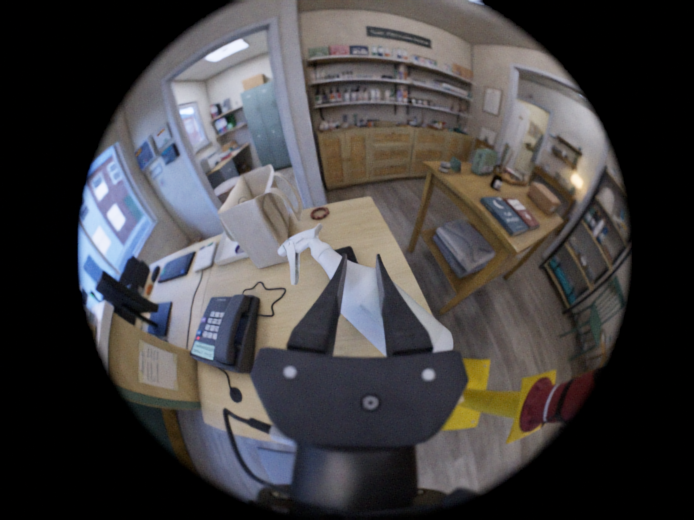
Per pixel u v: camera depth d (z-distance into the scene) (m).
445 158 1.988
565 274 0.757
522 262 0.894
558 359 0.422
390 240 0.485
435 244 1.103
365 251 0.464
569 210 1.081
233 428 0.144
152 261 0.787
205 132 1.613
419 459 0.353
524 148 2.398
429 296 1.119
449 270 0.958
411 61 0.978
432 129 1.659
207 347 0.233
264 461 0.297
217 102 1.509
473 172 0.744
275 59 0.533
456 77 1.088
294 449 0.437
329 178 1.923
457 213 1.712
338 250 0.443
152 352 0.108
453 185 0.632
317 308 0.109
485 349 0.788
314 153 1.294
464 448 0.318
